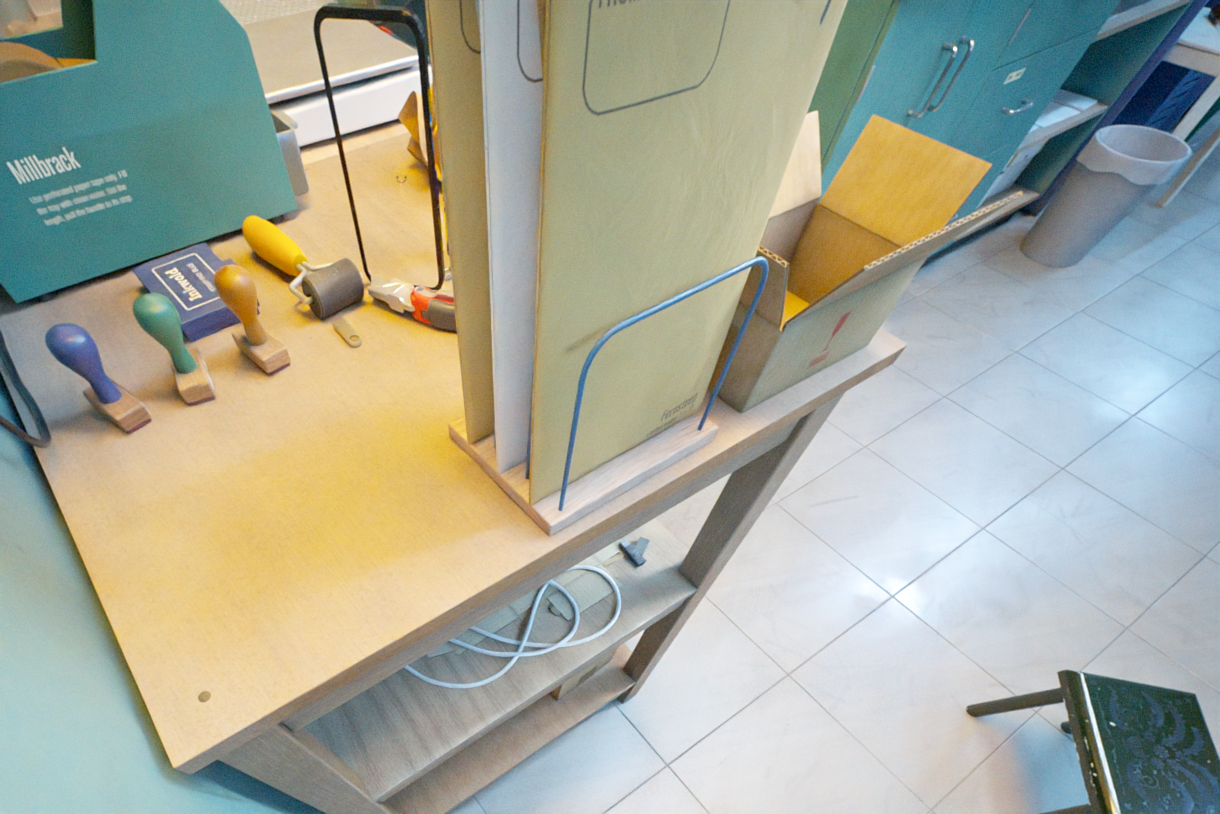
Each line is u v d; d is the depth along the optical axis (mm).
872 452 1483
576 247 218
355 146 603
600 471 358
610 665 1052
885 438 1505
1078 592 1267
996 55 1185
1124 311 1750
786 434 482
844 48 1024
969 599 1262
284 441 392
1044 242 1839
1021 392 1582
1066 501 1392
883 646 1210
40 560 310
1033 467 1448
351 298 454
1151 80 1959
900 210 373
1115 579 1282
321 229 524
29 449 415
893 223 378
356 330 451
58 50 430
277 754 367
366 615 324
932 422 1530
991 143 1447
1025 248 1897
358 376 424
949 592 1272
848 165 386
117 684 306
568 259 220
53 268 459
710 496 1416
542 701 1020
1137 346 1670
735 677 1180
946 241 347
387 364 430
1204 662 1181
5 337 453
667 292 261
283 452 387
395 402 410
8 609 245
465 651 686
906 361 1652
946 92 1138
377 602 328
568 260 221
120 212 456
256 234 472
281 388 419
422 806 935
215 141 457
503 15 178
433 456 383
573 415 276
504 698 656
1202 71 1653
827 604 1262
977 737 1112
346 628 320
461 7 196
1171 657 1188
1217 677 1165
